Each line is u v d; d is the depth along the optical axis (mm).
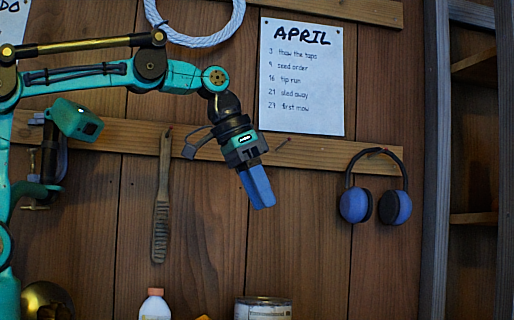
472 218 1325
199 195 1317
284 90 1396
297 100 1402
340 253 1394
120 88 1294
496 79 1476
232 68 1370
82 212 1242
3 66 726
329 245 1388
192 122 1331
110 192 1264
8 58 718
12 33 1235
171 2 1347
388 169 1428
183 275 1288
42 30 1257
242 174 892
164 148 1254
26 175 1216
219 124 853
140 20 1322
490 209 1527
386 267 1423
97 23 1294
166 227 1238
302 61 1418
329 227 1393
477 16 1535
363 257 1409
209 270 1305
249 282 1326
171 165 1308
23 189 945
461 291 1476
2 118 763
